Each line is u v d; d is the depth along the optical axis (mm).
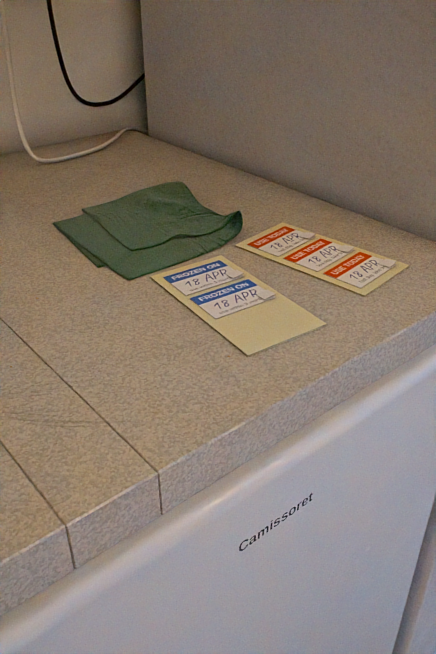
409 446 592
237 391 422
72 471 360
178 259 589
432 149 608
